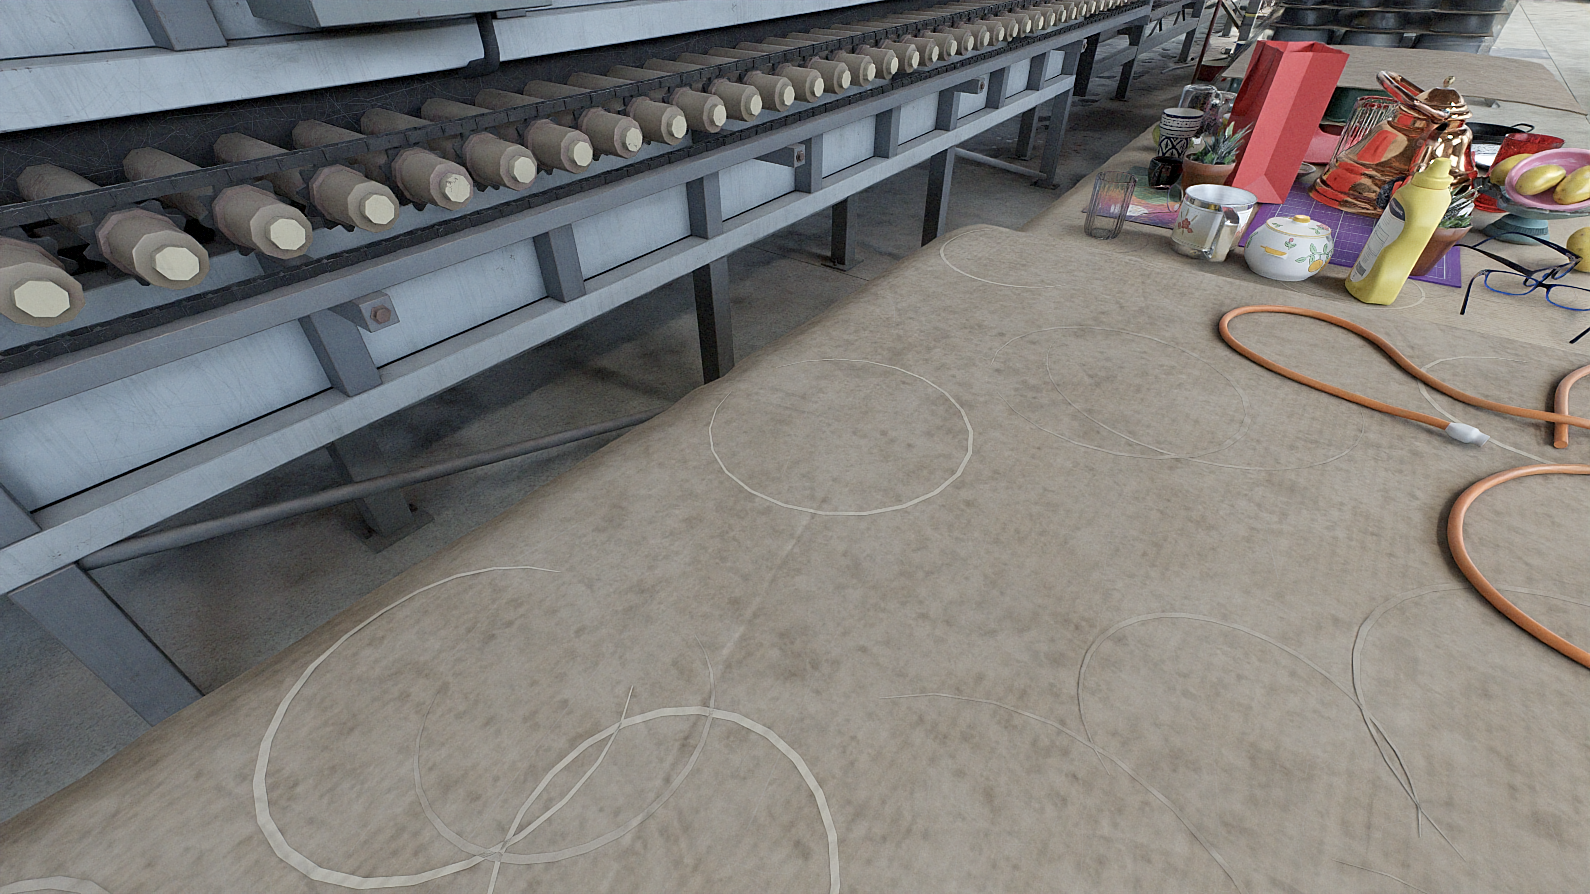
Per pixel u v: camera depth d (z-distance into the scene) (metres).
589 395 2.223
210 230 1.018
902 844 0.291
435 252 0.945
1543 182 1.113
